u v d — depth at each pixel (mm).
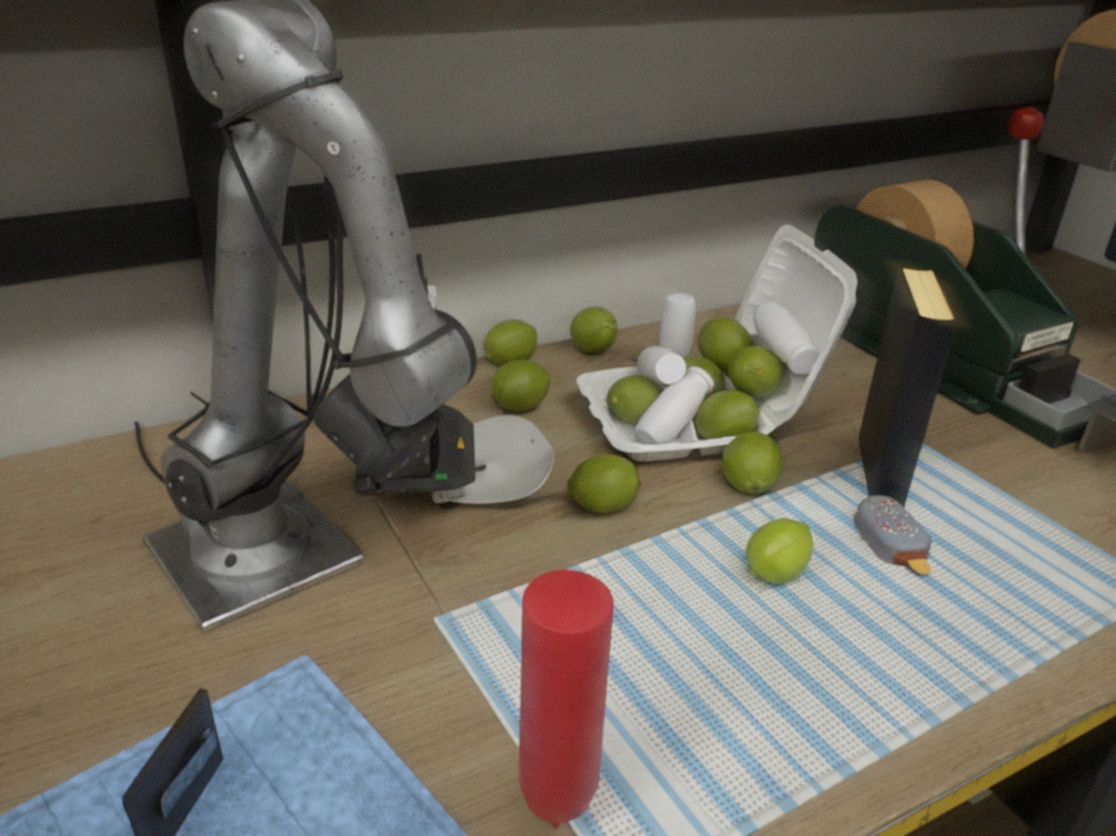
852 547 886
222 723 681
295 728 680
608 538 892
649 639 771
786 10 1200
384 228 587
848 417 1107
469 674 736
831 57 1272
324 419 668
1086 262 1592
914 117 1356
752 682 733
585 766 556
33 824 606
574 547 878
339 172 573
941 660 761
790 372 1061
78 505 910
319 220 992
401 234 596
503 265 1179
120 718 688
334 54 598
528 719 542
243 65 547
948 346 845
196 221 932
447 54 1016
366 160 570
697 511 934
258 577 806
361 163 569
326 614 789
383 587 821
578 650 500
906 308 889
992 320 1097
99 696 705
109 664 733
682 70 1168
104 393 1012
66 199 904
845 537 899
